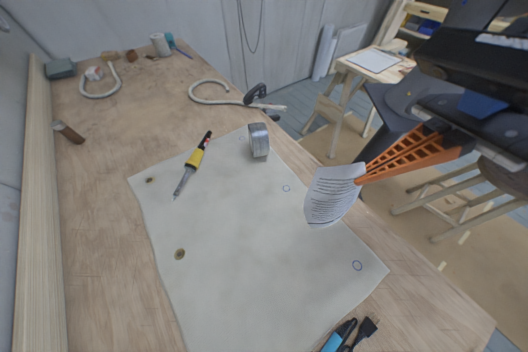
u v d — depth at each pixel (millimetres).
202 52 1470
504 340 956
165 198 484
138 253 407
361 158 988
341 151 1702
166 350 318
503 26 812
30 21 908
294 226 441
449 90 557
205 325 336
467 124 153
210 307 351
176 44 1041
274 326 335
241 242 420
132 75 845
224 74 1720
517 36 110
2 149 439
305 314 345
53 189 486
